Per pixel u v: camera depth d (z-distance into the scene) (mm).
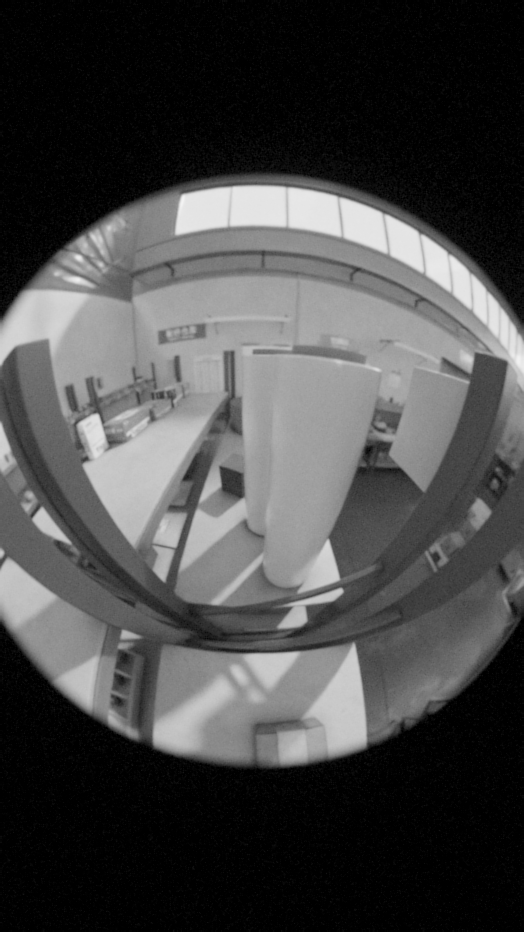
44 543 78
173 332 2392
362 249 1349
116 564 178
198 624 431
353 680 196
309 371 150
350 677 204
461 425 106
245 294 2096
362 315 2193
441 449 166
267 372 291
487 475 3094
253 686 209
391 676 700
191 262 1643
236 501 681
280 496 251
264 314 2311
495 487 2597
